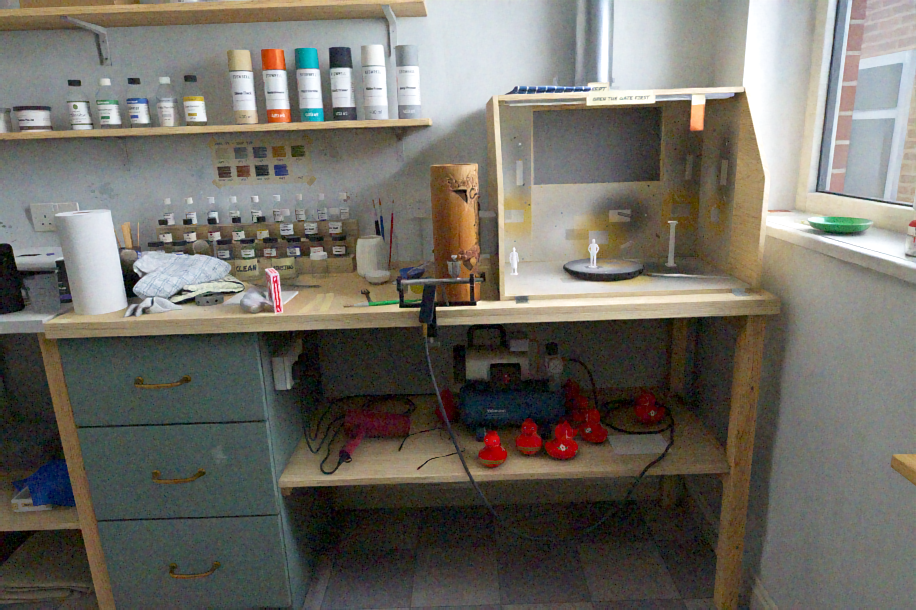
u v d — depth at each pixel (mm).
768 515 1555
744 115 1436
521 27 1761
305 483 1528
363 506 2150
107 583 1625
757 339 1425
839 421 1243
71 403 1441
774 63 1602
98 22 1675
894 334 1075
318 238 1751
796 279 1387
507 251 1764
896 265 1025
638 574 1789
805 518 1383
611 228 1749
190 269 1532
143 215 1895
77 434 1513
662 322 1996
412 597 1730
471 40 1769
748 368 1444
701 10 1752
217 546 1545
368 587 1774
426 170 1864
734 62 1661
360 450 1662
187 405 1444
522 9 1748
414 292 1509
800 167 1663
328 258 1757
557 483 2134
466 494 2140
